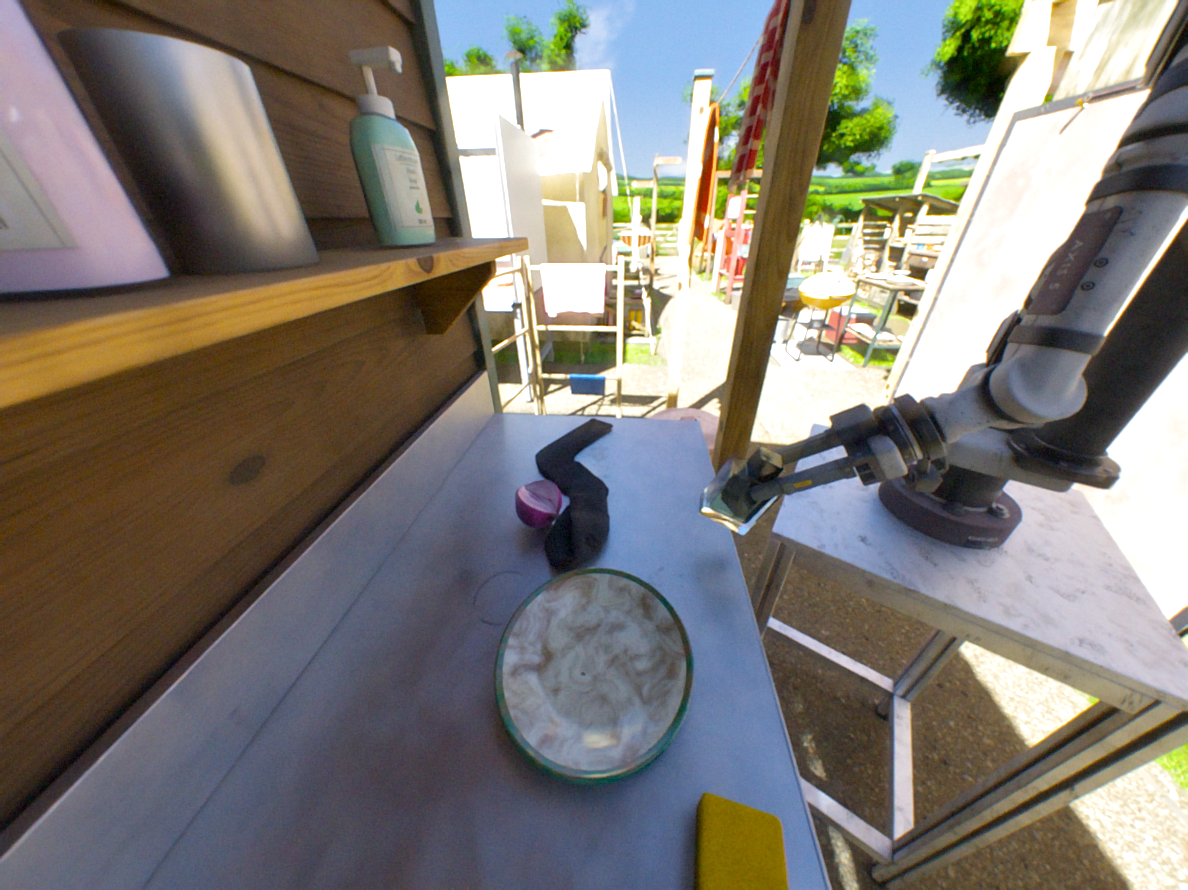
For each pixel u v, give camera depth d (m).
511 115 3.706
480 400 0.779
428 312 0.577
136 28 0.252
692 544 0.513
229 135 0.203
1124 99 1.161
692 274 9.190
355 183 0.444
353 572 0.436
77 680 0.237
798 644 1.131
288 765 0.307
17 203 0.138
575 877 0.254
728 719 0.334
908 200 5.165
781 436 2.438
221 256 0.219
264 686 0.332
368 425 0.479
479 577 0.469
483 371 0.801
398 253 0.343
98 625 0.239
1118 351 0.353
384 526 0.489
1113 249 0.265
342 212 0.422
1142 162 0.254
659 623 0.396
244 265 0.225
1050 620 0.437
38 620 0.215
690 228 1.597
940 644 0.867
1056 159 1.352
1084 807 0.898
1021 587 0.476
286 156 0.358
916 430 0.337
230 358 0.313
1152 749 0.397
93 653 0.236
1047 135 1.385
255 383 0.344
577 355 3.854
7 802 0.208
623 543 0.516
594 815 0.281
